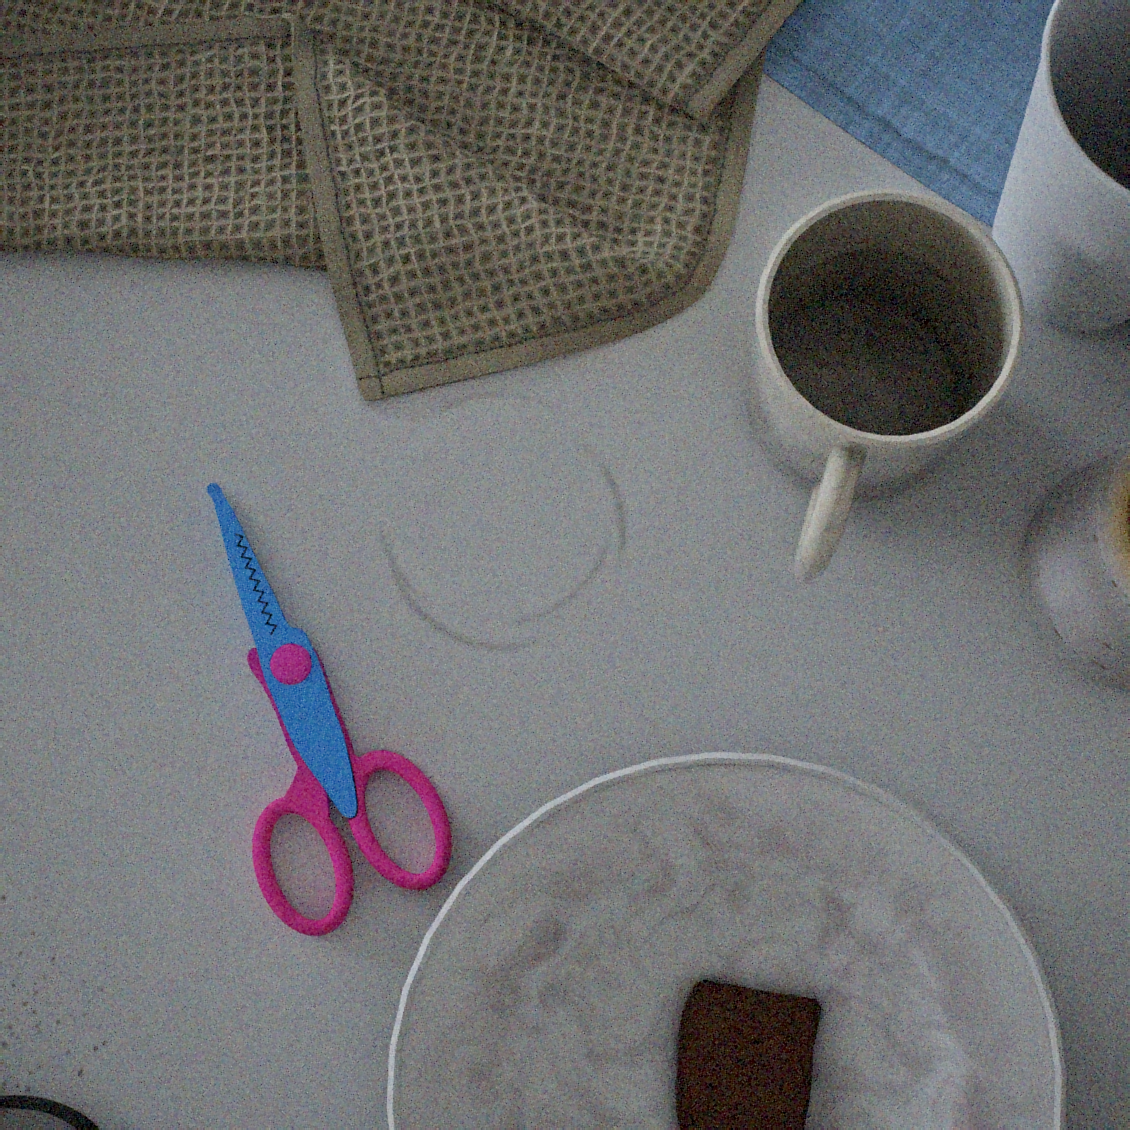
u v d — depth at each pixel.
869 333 0.679
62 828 0.661
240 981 0.651
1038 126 0.564
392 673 0.668
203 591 0.674
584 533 0.675
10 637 0.673
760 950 0.643
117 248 0.688
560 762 0.661
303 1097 0.643
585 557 0.673
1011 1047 0.624
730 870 0.643
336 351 0.688
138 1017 0.649
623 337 0.684
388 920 0.653
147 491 0.681
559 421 0.682
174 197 0.691
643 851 0.639
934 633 0.667
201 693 0.668
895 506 0.675
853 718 0.662
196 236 0.685
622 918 0.646
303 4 0.708
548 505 0.677
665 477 0.678
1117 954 0.646
